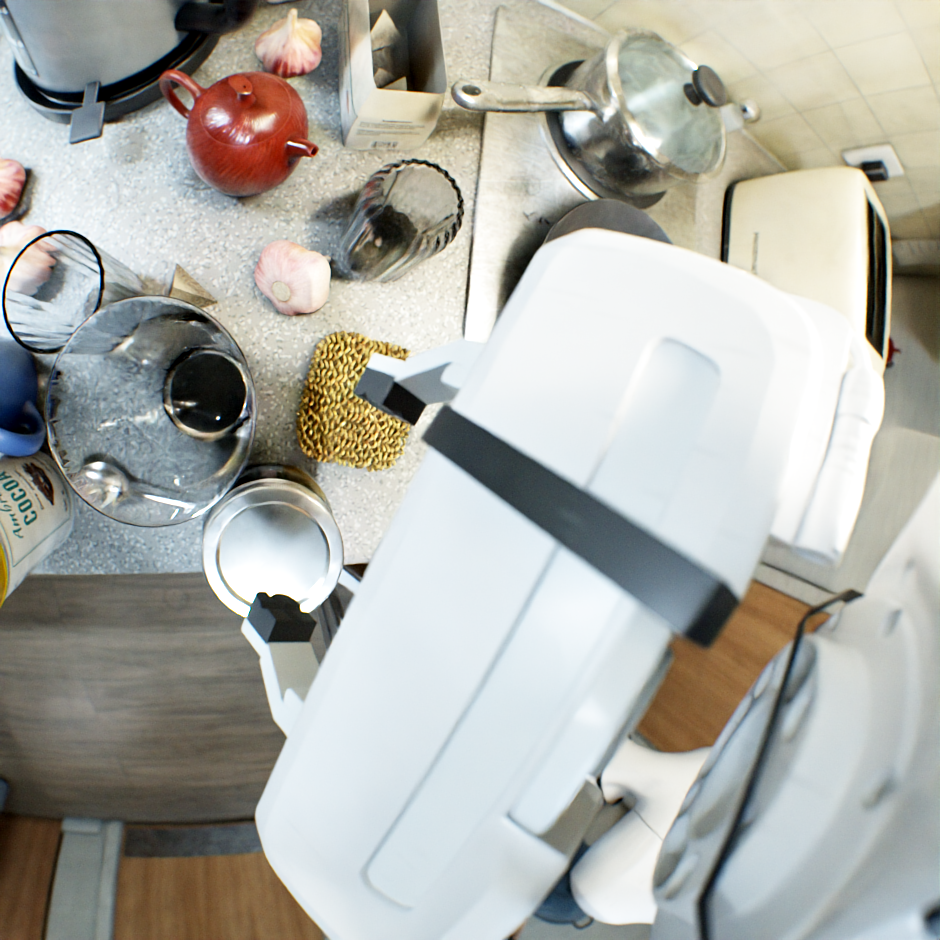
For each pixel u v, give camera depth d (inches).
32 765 34.34
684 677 55.25
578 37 12.36
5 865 22.91
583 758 2.10
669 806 13.99
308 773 3.49
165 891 34.26
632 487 3.06
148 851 39.47
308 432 11.67
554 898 38.94
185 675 44.48
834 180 12.24
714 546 2.58
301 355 11.74
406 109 8.90
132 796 42.80
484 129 11.98
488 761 2.92
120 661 40.19
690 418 2.98
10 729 32.51
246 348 10.99
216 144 7.01
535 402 3.51
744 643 46.85
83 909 24.66
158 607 41.65
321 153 10.32
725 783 2.92
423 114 9.26
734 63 12.34
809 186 13.33
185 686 44.69
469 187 12.53
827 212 12.80
